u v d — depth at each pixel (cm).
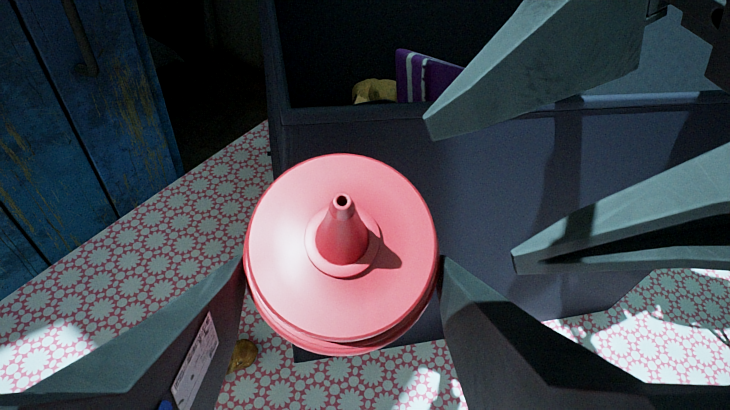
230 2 185.4
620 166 30.5
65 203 66.0
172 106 180.8
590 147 28.1
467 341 10.3
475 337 9.8
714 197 8.0
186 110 180.3
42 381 7.0
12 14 47.7
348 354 11.4
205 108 182.2
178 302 9.6
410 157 25.4
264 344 47.3
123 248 52.8
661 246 10.1
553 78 13.5
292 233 10.5
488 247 35.4
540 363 7.7
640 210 8.6
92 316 47.2
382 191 10.9
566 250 9.3
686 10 12.3
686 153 30.9
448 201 29.5
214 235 55.3
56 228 67.0
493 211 31.5
